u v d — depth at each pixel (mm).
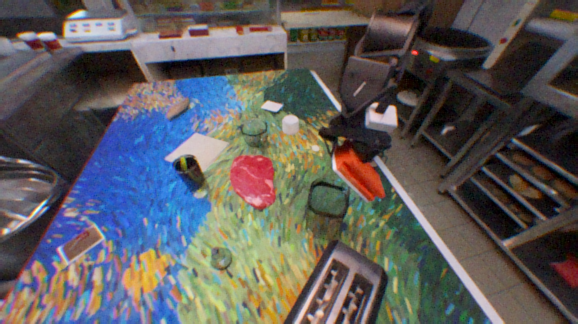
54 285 538
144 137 951
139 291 532
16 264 735
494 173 1306
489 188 1351
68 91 1099
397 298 532
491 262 1277
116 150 888
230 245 617
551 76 884
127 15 1419
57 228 644
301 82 1363
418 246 625
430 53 1567
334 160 419
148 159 855
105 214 680
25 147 882
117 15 1330
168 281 549
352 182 430
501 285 1190
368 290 430
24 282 541
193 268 572
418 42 1664
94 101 1329
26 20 1281
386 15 304
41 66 1040
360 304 436
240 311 507
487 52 1590
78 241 595
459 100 2099
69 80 1165
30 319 489
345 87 301
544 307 1120
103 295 524
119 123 1020
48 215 765
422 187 1669
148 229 647
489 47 1556
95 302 514
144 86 1286
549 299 1146
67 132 1090
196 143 926
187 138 951
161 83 1317
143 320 491
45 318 490
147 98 1188
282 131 1000
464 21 1922
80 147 1154
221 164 843
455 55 1537
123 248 605
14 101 839
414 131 2179
